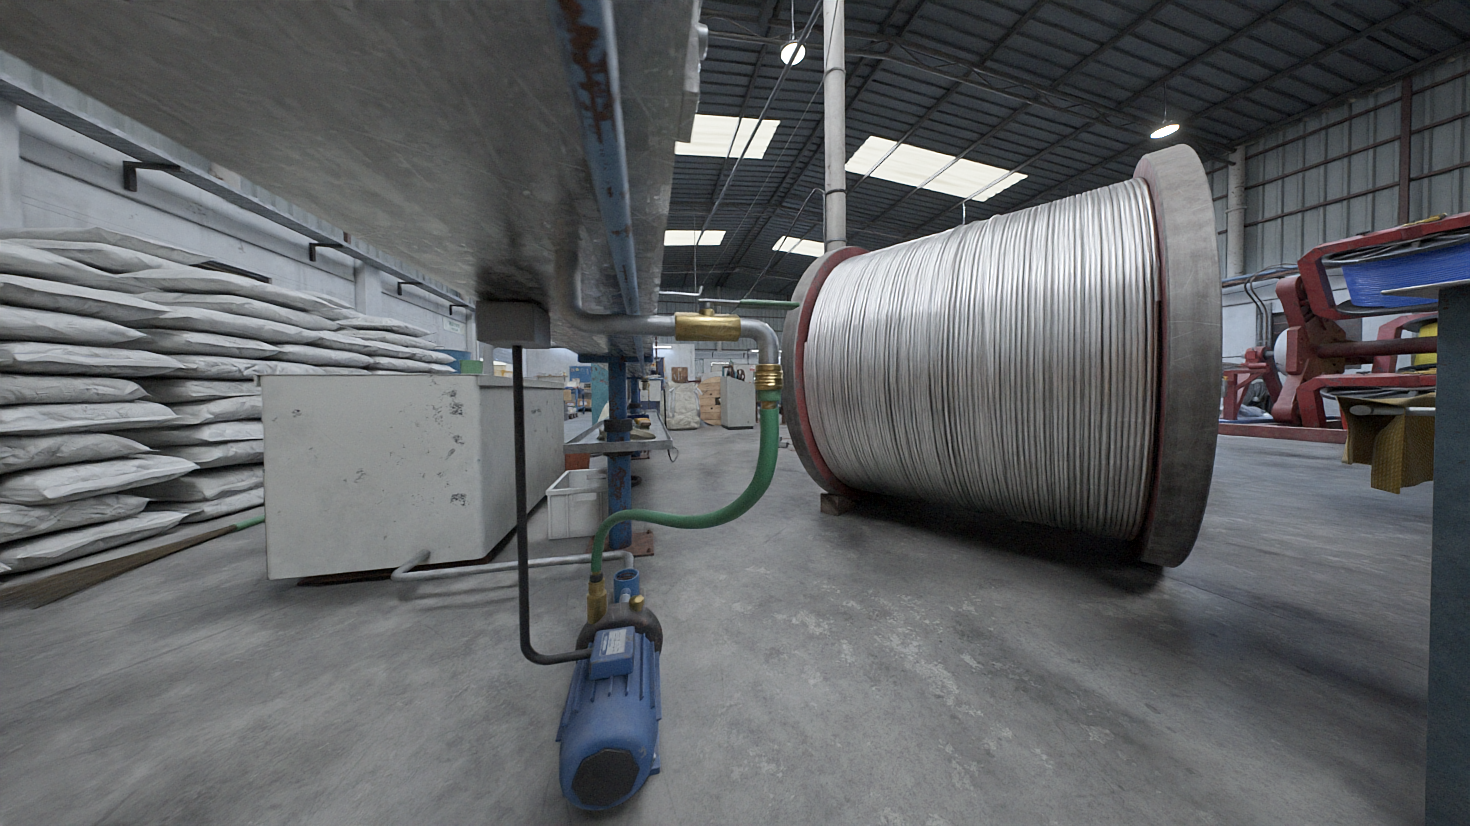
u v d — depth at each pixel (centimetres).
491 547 131.0
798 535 154.4
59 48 14.3
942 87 583.0
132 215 274.1
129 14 13.0
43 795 56.6
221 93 16.5
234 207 342.6
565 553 139.7
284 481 111.6
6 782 58.6
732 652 85.9
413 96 16.8
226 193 315.5
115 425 147.3
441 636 92.7
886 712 69.5
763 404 40.2
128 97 16.6
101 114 277.6
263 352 205.5
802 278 166.2
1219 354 76.2
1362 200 551.9
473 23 13.5
